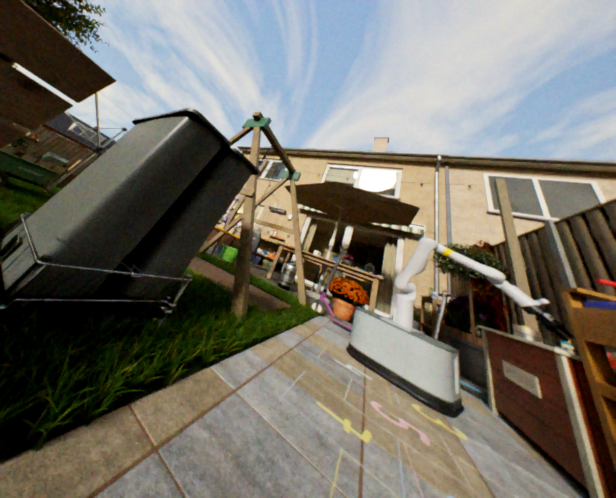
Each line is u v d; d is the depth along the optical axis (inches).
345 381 33.50
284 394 24.32
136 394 17.11
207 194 31.87
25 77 13.50
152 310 27.94
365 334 47.11
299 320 57.48
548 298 69.25
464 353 71.81
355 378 36.06
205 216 31.78
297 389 26.29
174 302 27.70
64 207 24.07
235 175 36.08
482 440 31.69
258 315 44.49
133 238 23.85
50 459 11.24
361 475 17.71
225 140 32.37
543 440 33.81
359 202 164.38
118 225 22.32
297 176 129.03
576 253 62.18
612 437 25.15
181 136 27.27
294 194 120.28
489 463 26.49
